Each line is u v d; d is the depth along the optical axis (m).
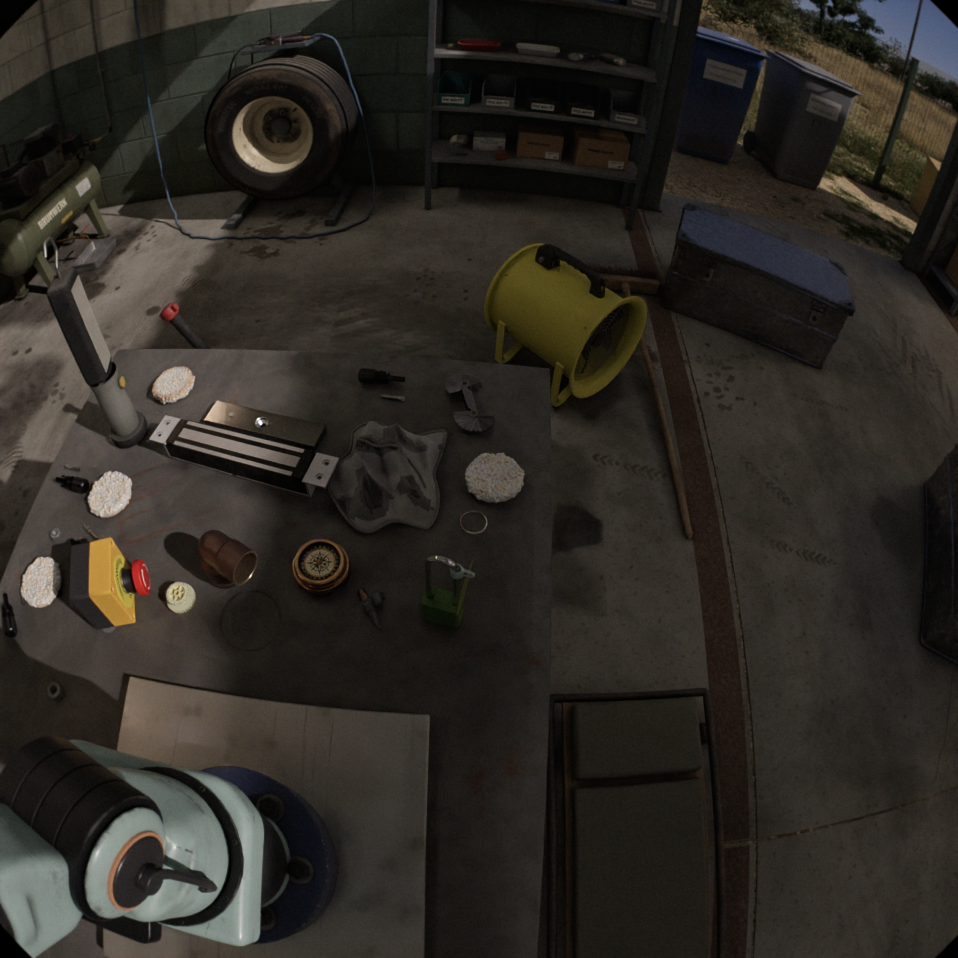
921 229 2.821
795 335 2.168
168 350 0.830
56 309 0.511
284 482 0.670
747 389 2.096
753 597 1.566
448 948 0.398
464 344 2.123
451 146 2.625
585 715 1.241
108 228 2.725
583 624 1.503
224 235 2.590
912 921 0.905
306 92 2.079
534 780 0.505
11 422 1.796
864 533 1.721
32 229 1.990
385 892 0.418
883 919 0.935
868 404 2.129
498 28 2.171
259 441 0.685
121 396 0.659
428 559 0.514
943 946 0.812
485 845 0.464
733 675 1.422
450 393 0.795
